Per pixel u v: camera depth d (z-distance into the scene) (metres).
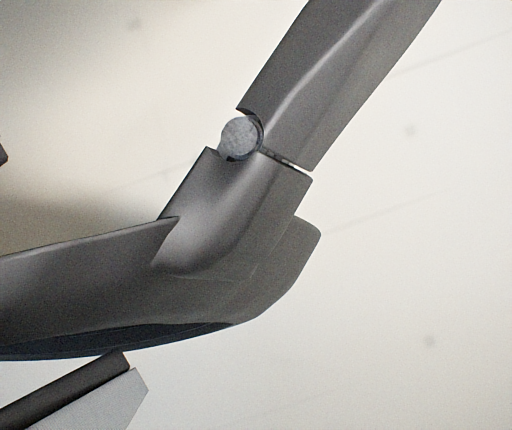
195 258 0.088
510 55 0.127
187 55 0.135
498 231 0.126
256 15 0.134
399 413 0.127
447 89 0.128
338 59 0.090
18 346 0.134
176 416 0.133
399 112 0.129
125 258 0.086
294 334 0.130
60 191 0.138
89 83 0.138
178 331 0.128
